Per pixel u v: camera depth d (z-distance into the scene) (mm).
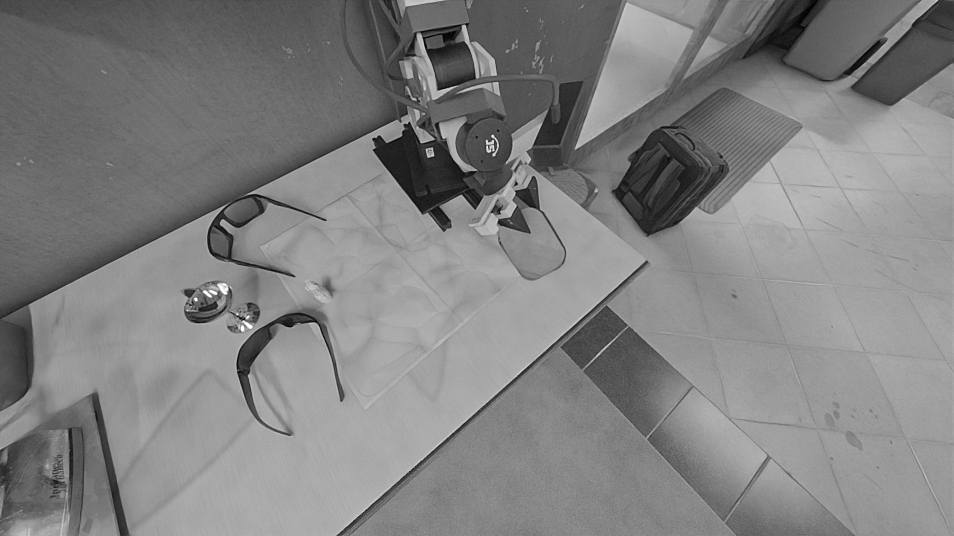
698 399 1117
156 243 541
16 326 455
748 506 963
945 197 1535
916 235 1430
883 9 1672
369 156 634
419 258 511
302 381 421
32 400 417
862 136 1765
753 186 1600
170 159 490
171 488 365
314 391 415
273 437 389
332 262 512
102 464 368
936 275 1329
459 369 424
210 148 514
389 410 401
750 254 1404
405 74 428
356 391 413
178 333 459
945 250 1388
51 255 477
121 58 384
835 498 965
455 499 993
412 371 424
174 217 553
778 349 1195
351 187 594
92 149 424
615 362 1188
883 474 991
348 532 357
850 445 1033
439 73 334
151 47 394
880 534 919
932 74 1702
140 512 354
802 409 1091
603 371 1173
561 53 906
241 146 542
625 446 1052
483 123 312
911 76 1760
